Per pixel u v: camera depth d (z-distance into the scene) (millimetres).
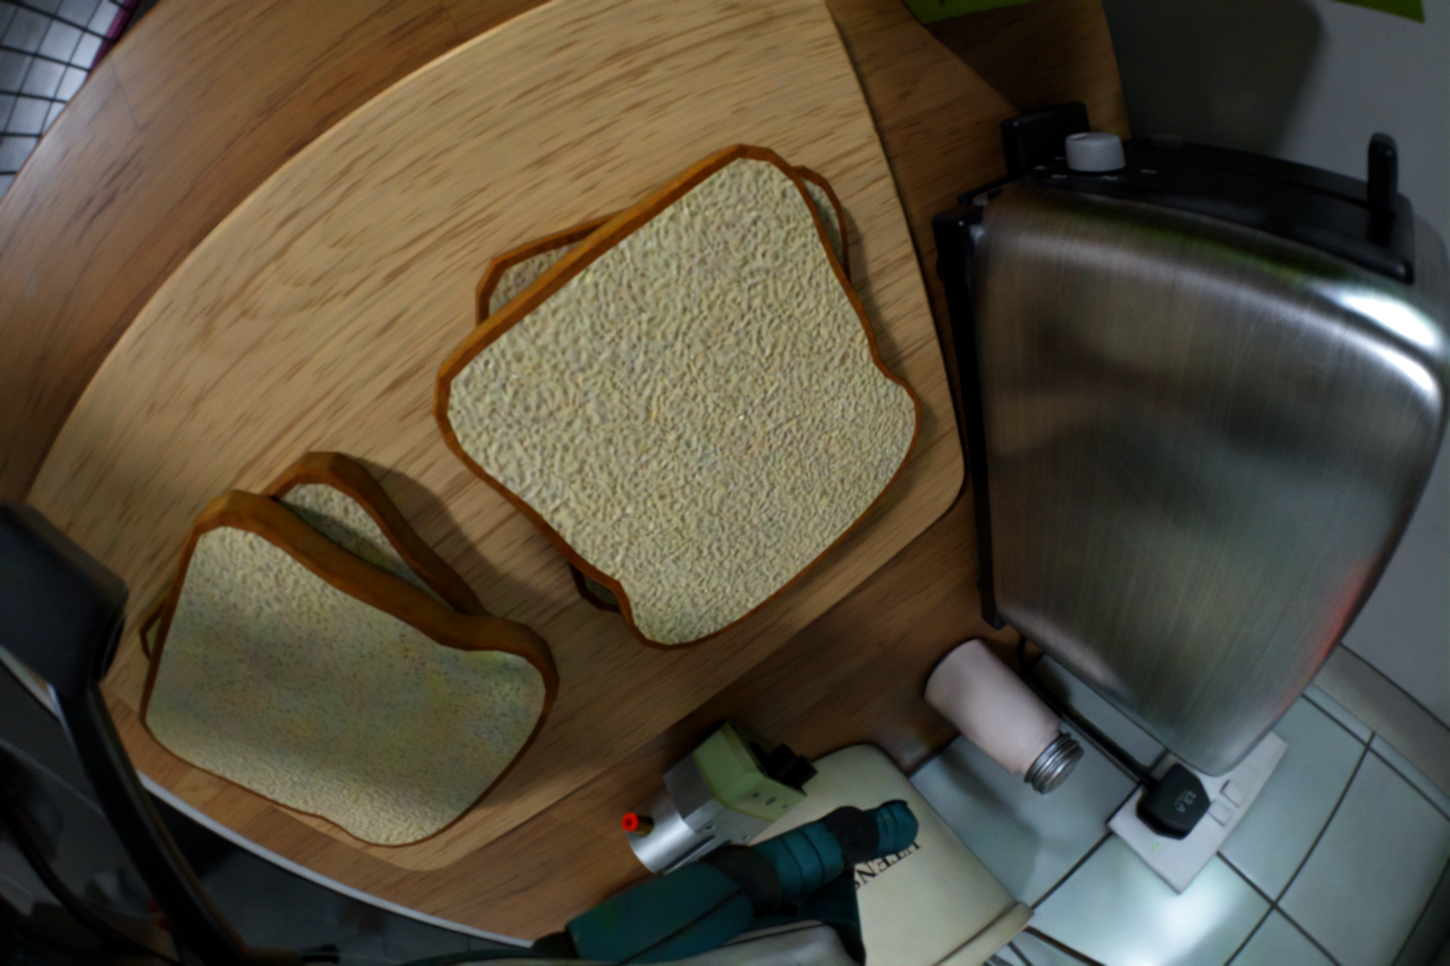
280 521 96
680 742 250
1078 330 148
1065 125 175
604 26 100
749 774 228
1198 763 179
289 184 84
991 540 265
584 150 113
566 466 120
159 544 94
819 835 123
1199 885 232
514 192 111
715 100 121
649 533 138
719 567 153
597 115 111
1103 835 299
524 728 146
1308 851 193
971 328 195
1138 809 286
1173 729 186
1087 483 177
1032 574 240
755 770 229
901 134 166
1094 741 354
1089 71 189
